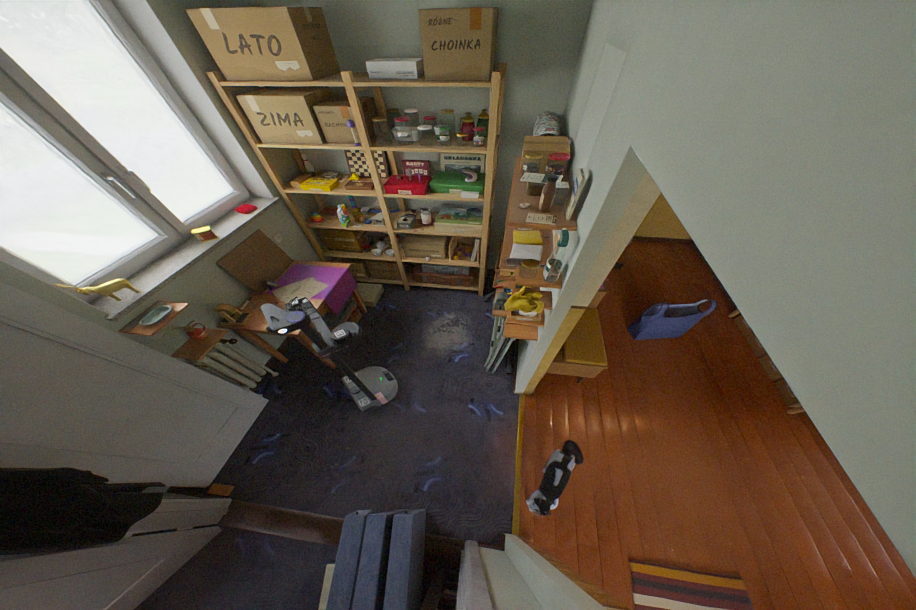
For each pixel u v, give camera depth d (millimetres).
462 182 2135
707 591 1502
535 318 1409
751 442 2019
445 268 2889
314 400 2292
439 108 1982
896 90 201
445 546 1650
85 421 1303
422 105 1980
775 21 313
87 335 1275
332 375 2449
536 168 1304
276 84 1638
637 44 726
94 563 1165
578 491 1831
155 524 1389
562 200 1148
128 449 1463
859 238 209
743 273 304
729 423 2114
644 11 713
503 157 2207
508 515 1750
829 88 246
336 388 2363
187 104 1744
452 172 2271
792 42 288
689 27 489
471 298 3078
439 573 1474
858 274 206
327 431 2120
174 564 1550
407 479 1894
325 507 1793
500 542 1635
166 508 1429
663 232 3625
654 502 1784
